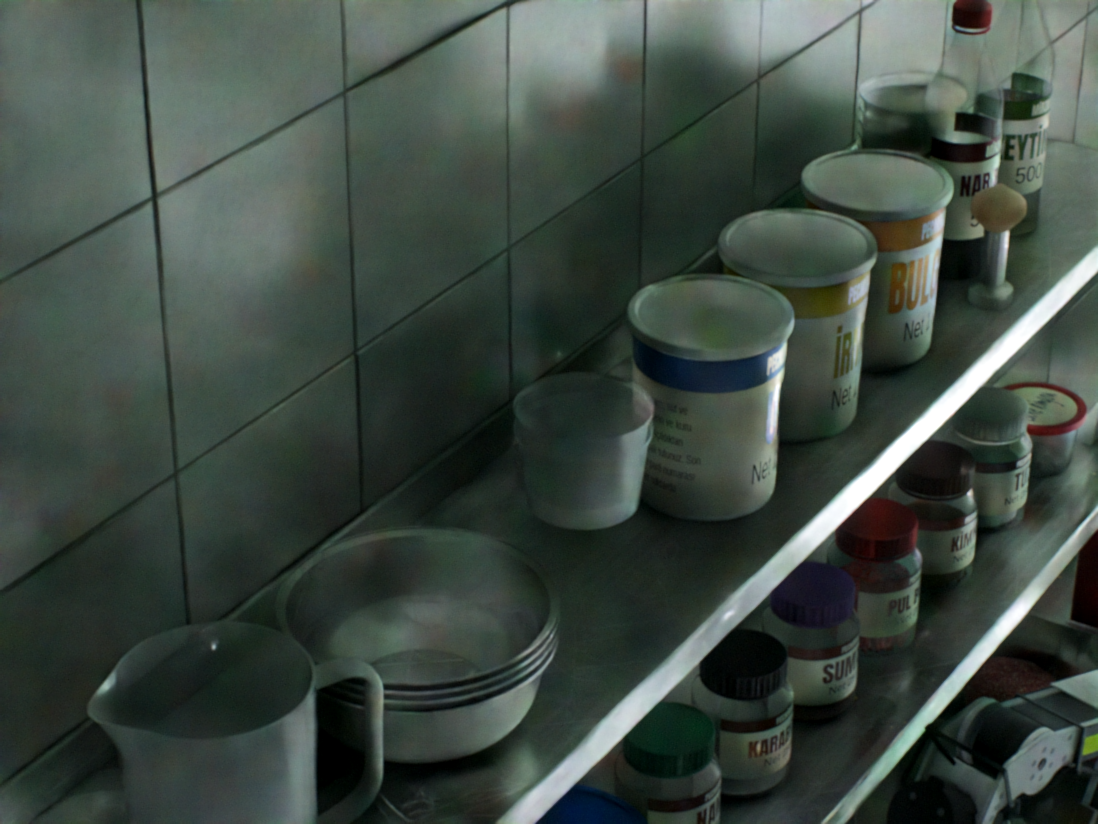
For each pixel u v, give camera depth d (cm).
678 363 194.0
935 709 238.4
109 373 164.7
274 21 169.4
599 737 178.5
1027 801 284.2
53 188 155.3
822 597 228.6
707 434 196.5
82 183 157.5
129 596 172.9
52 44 151.8
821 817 222.1
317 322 183.1
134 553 172.1
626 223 218.4
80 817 169.5
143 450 169.9
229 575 182.3
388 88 182.7
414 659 180.1
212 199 168.9
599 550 197.2
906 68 260.1
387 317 190.7
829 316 205.3
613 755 229.6
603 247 216.1
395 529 181.6
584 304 215.9
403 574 182.2
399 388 194.8
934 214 215.6
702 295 200.2
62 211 156.6
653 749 209.7
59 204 156.2
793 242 208.2
